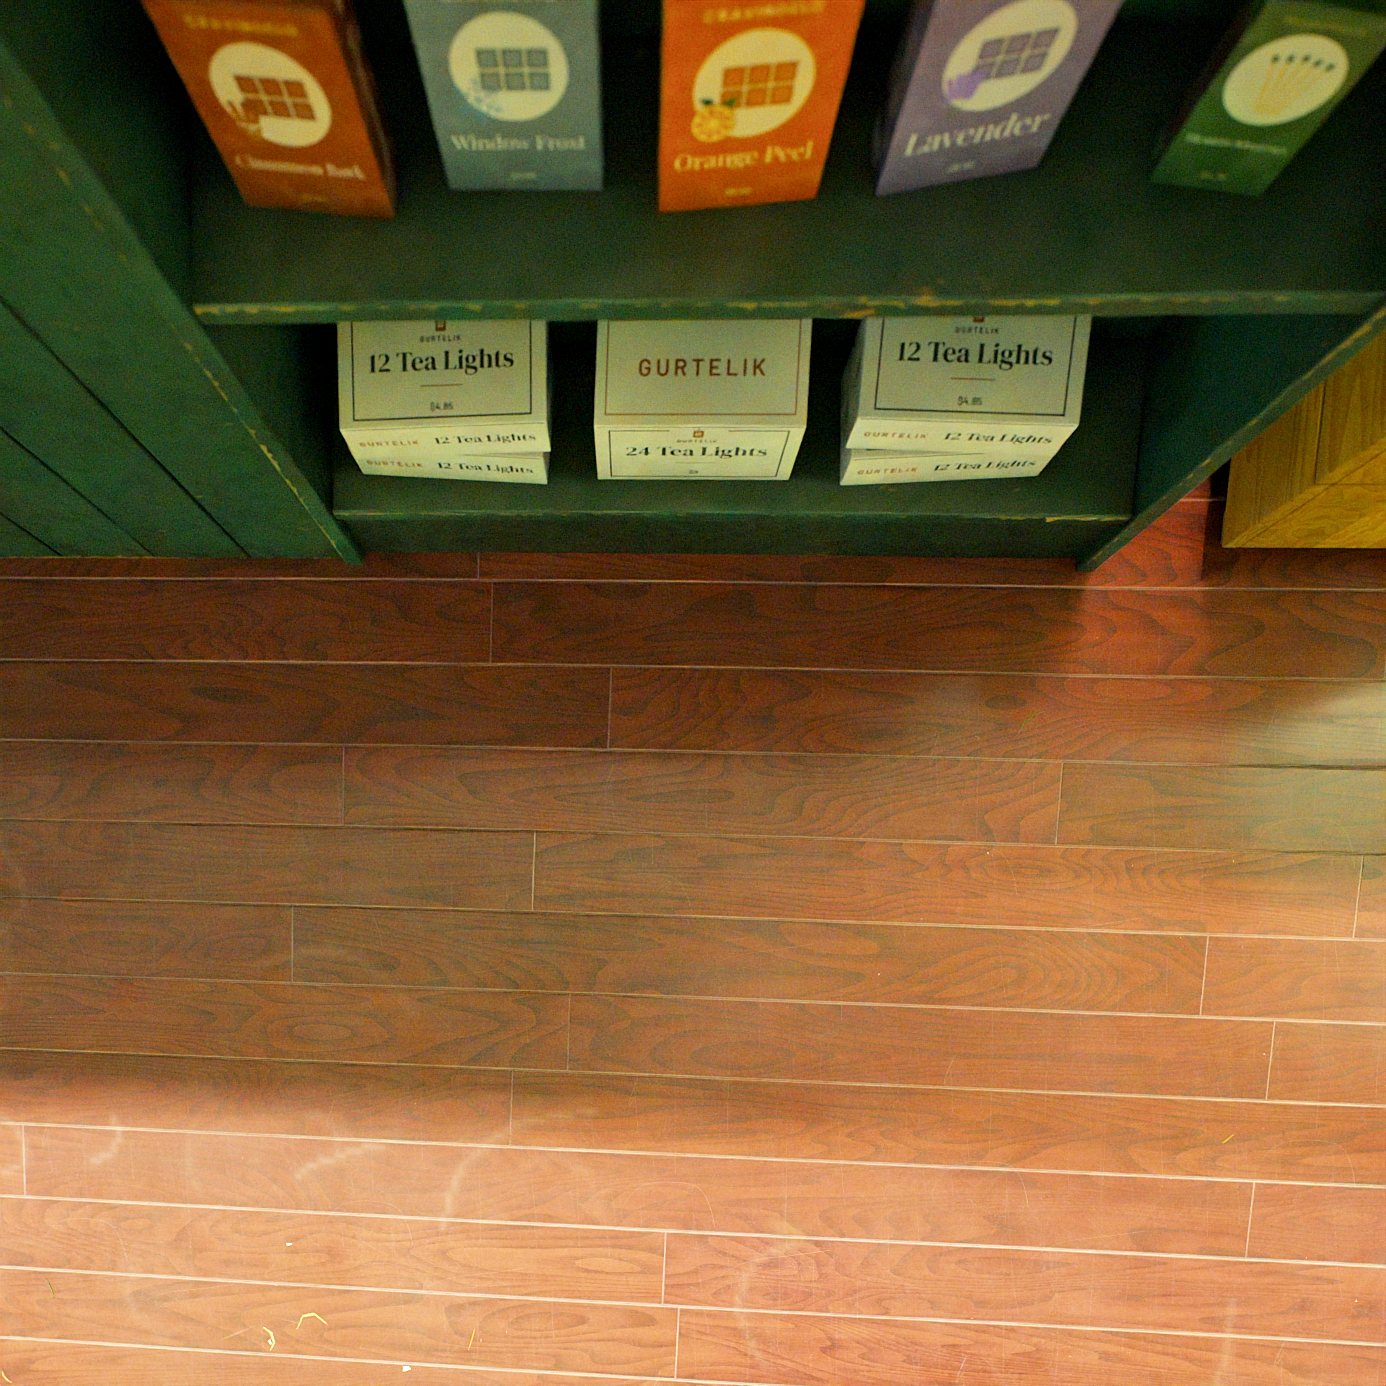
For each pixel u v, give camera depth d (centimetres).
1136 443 78.7
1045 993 94.4
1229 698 90.3
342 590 94.9
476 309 56.3
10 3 40.4
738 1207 98.7
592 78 47.7
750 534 87.4
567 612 93.6
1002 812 92.8
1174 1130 94.9
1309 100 46.6
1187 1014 93.6
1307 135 48.4
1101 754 91.6
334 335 81.1
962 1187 96.9
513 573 93.6
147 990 100.5
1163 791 91.6
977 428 72.0
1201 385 70.3
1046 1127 95.7
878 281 54.2
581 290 55.3
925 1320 98.6
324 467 81.6
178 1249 103.3
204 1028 100.5
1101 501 79.4
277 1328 103.5
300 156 51.8
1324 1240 95.0
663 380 72.8
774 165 51.5
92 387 66.1
